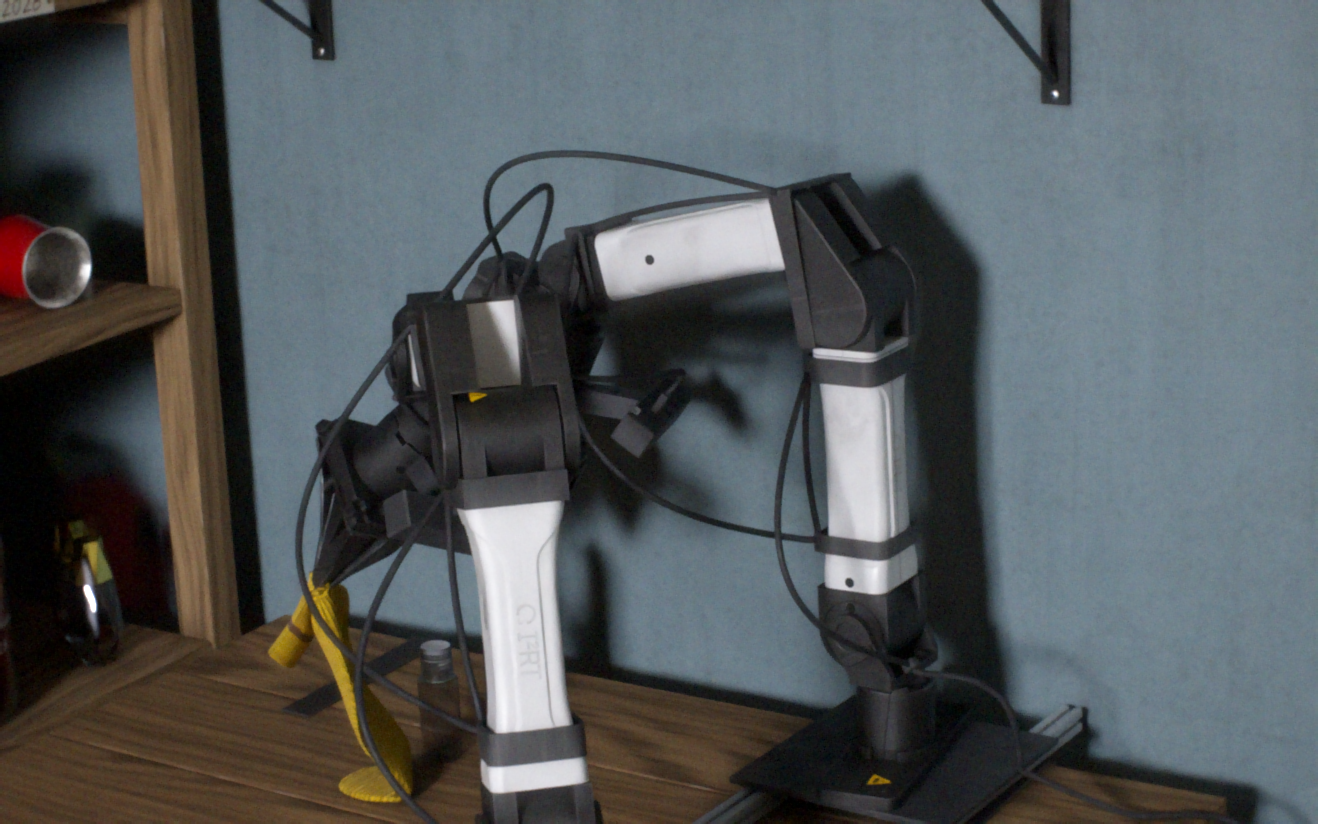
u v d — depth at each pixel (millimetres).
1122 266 2123
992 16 2128
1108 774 2246
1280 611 2123
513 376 1771
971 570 2268
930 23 2159
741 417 2354
